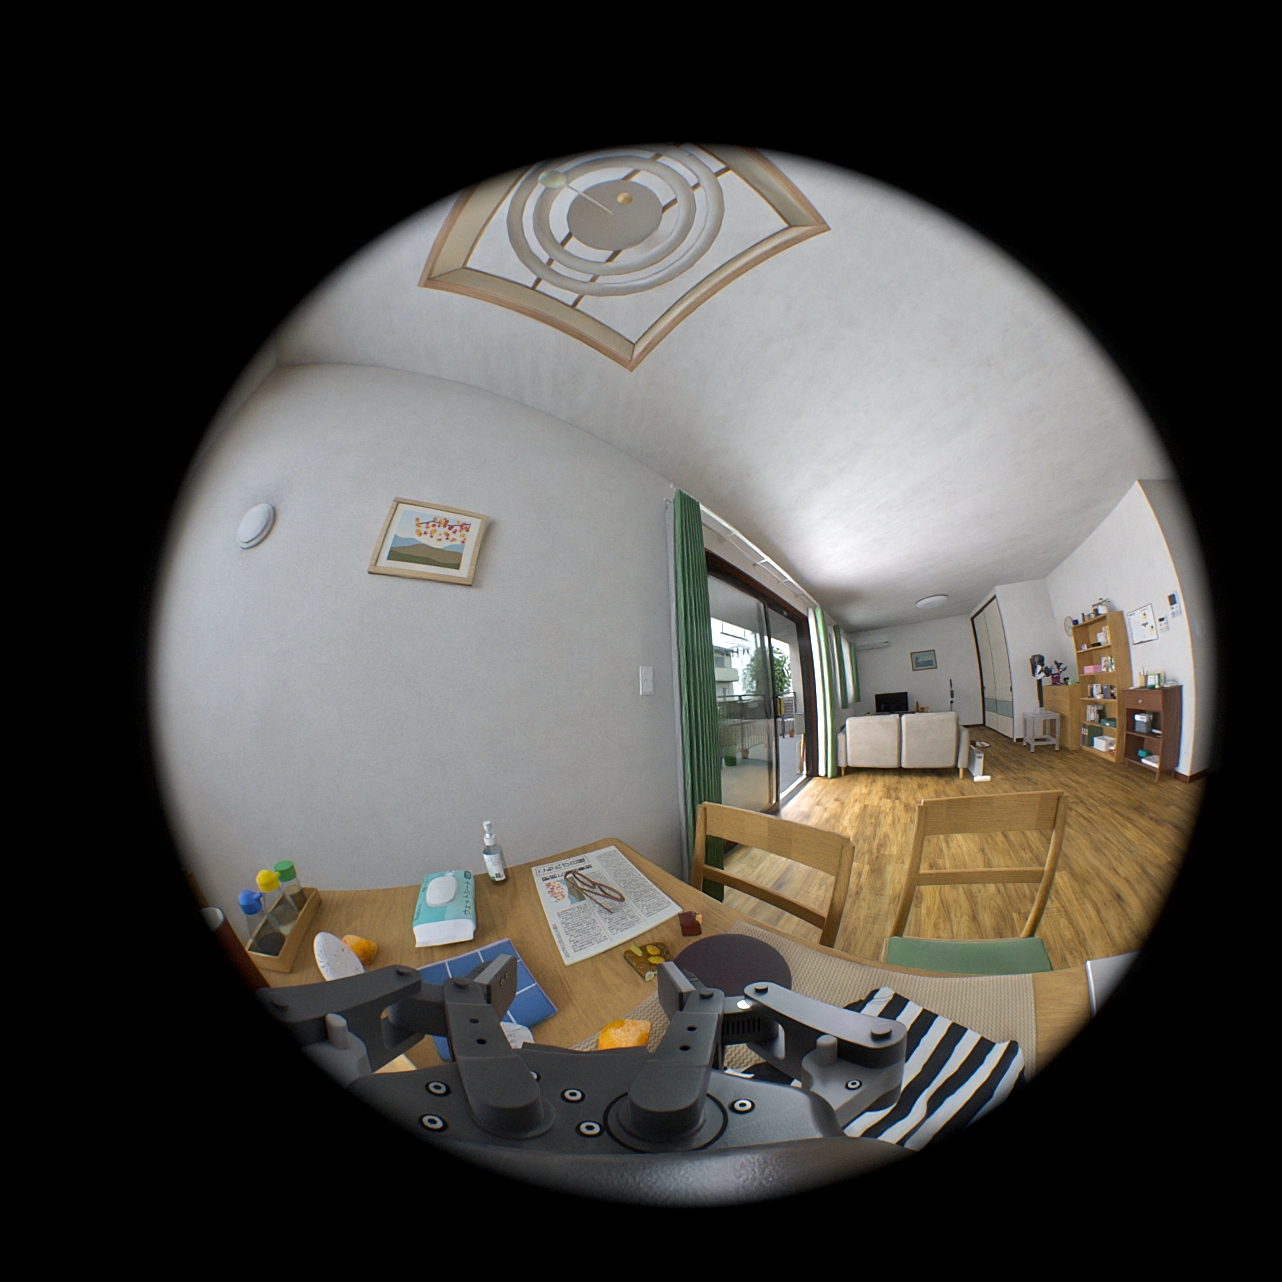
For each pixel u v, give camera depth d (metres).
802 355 0.501
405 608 0.453
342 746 0.303
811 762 2.744
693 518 1.109
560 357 0.492
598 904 0.304
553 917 0.275
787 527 1.755
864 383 0.547
